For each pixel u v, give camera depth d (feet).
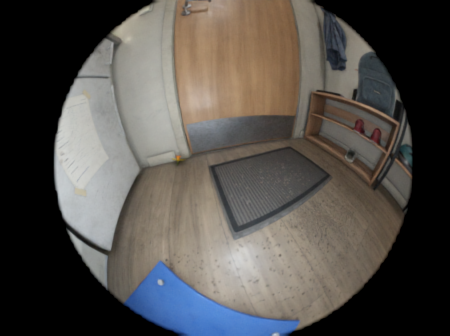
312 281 0.331
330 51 0.892
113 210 0.653
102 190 0.559
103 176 0.619
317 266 0.438
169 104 1.389
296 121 2.440
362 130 1.107
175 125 1.632
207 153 2.186
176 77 1.198
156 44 0.650
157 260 0.552
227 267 0.604
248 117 2.040
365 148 1.315
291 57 1.372
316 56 1.330
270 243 0.764
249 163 1.793
